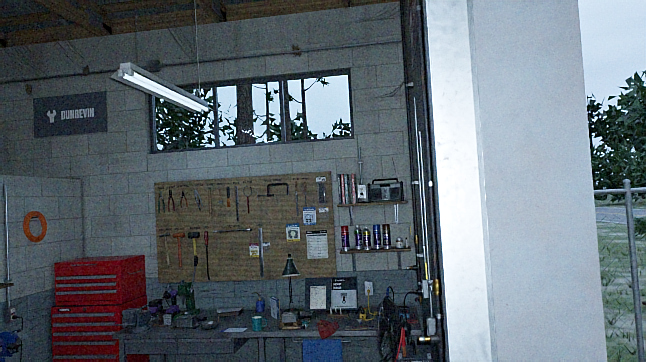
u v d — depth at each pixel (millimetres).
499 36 989
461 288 1044
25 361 3811
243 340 3846
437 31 1071
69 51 4705
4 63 4813
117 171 4586
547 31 975
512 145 978
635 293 3861
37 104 4736
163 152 4600
